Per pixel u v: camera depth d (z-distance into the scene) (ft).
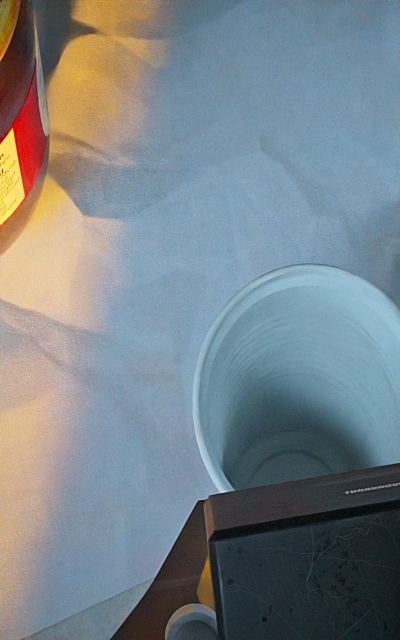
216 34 2.143
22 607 1.930
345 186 2.084
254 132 2.104
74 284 2.044
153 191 2.080
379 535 1.105
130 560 1.947
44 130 1.934
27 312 2.034
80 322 2.030
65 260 2.053
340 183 2.085
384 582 1.108
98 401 2.002
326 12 2.153
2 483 1.972
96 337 2.025
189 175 2.087
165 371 2.013
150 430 1.992
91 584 1.938
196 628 1.547
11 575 1.941
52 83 2.122
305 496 1.153
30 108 1.836
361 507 1.107
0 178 1.849
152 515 1.962
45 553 1.948
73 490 1.970
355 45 2.140
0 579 1.939
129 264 2.052
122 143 2.099
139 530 1.957
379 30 2.146
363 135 2.104
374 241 2.063
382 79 2.126
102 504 1.966
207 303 2.038
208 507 1.175
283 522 1.106
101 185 2.082
